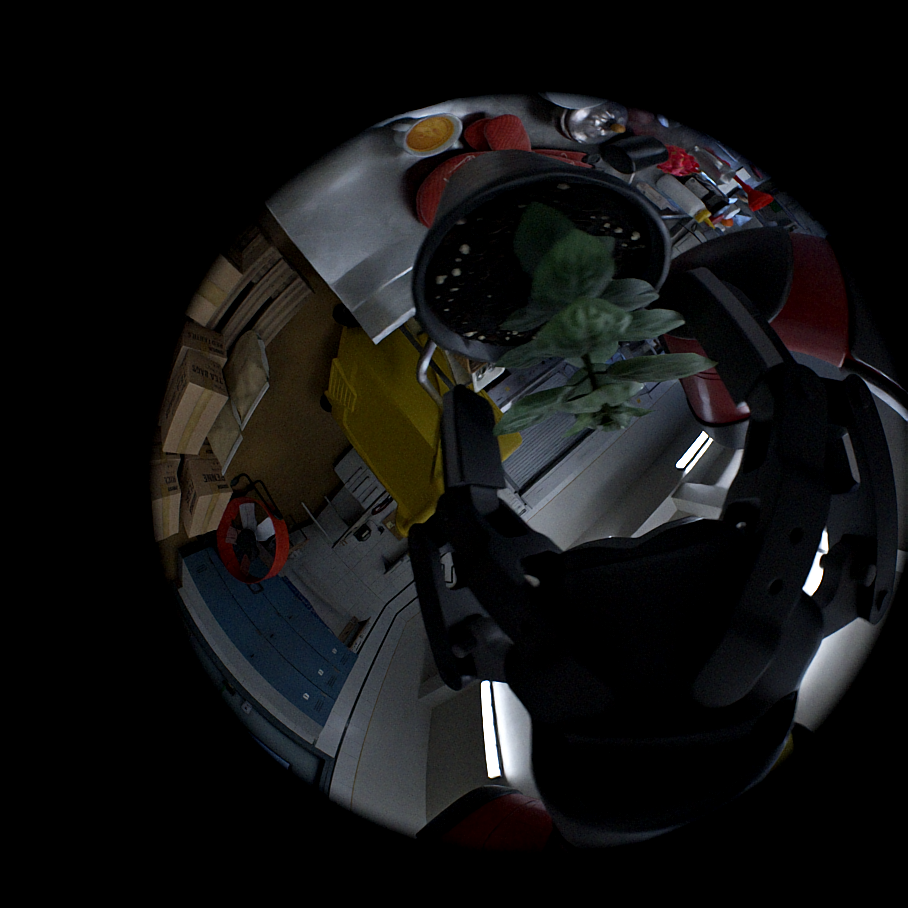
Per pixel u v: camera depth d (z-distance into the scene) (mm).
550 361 2678
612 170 224
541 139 119
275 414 1014
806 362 2142
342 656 1415
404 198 147
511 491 3433
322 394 1327
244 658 528
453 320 88
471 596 75
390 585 3158
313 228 99
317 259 144
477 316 89
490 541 56
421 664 2728
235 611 703
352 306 264
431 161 107
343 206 101
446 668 59
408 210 171
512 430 81
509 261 63
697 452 2728
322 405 1296
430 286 65
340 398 1143
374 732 1230
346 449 2349
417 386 1073
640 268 75
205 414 264
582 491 3692
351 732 1025
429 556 68
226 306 223
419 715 1884
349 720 1140
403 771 973
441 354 1257
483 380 939
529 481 3455
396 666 2331
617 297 66
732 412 146
